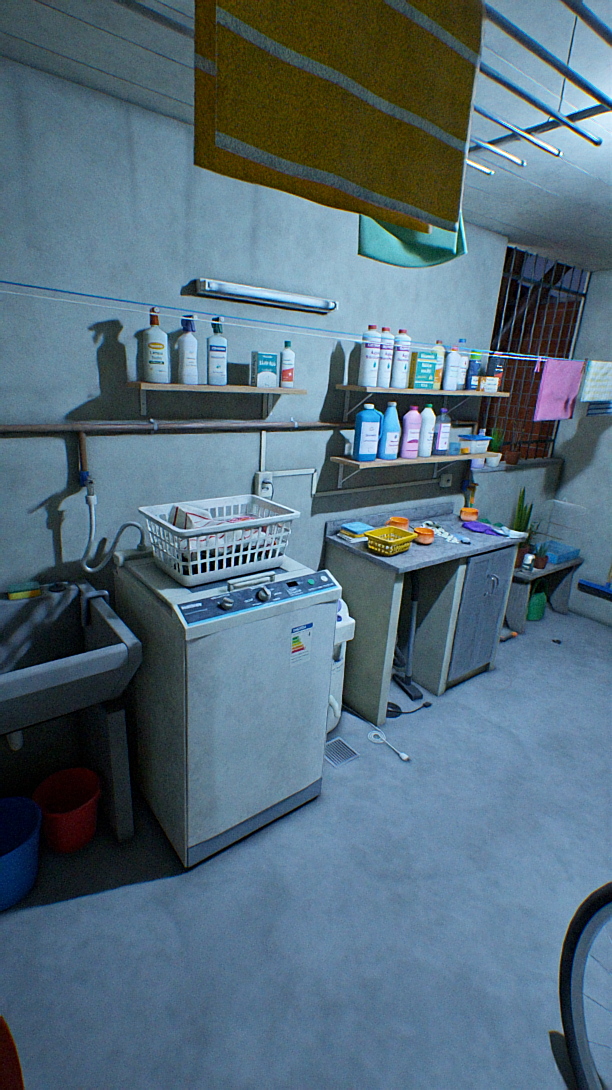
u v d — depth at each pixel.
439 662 2.829
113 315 1.787
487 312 2.950
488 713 2.764
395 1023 1.430
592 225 2.583
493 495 3.527
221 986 1.487
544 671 3.202
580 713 2.818
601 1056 1.395
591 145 1.731
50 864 1.805
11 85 1.467
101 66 1.450
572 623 3.872
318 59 0.595
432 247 1.130
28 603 1.787
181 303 1.912
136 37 1.309
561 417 3.035
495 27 1.186
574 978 1.385
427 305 2.656
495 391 2.839
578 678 3.152
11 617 1.767
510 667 3.221
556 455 3.992
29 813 1.768
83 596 1.793
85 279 1.706
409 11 0.648
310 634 1.816
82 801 1.979
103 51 1.379
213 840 1.829
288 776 1.968
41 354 1.692
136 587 1.773
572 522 3.970
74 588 1.888
